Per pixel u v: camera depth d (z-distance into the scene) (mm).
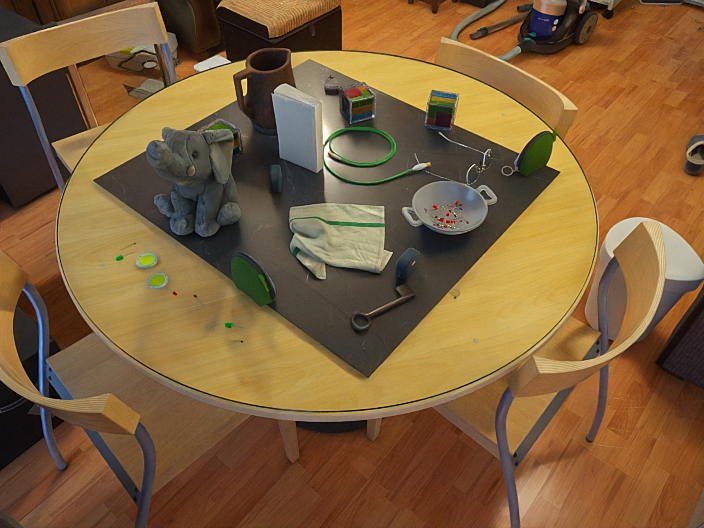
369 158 1420
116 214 1288
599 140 2760
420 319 1094
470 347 1066
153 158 1019
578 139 2763
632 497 1641
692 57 3284
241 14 2815
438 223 1252
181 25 3091
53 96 2272
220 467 1677
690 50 3336
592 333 1455
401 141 1468
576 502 1628
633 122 2860
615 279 1812
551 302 1139
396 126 1511
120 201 1316
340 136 1478
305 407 980
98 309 1112
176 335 1074
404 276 1144
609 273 1342
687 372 1819
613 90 3052
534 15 3293
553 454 1719
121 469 1233
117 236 1242
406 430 1760
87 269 1179
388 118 1534
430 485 1651
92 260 1195
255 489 1636
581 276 1186
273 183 1299
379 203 1311
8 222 2333
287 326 1091
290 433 1558
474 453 1716
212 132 1144
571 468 1692
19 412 1610
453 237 1242
